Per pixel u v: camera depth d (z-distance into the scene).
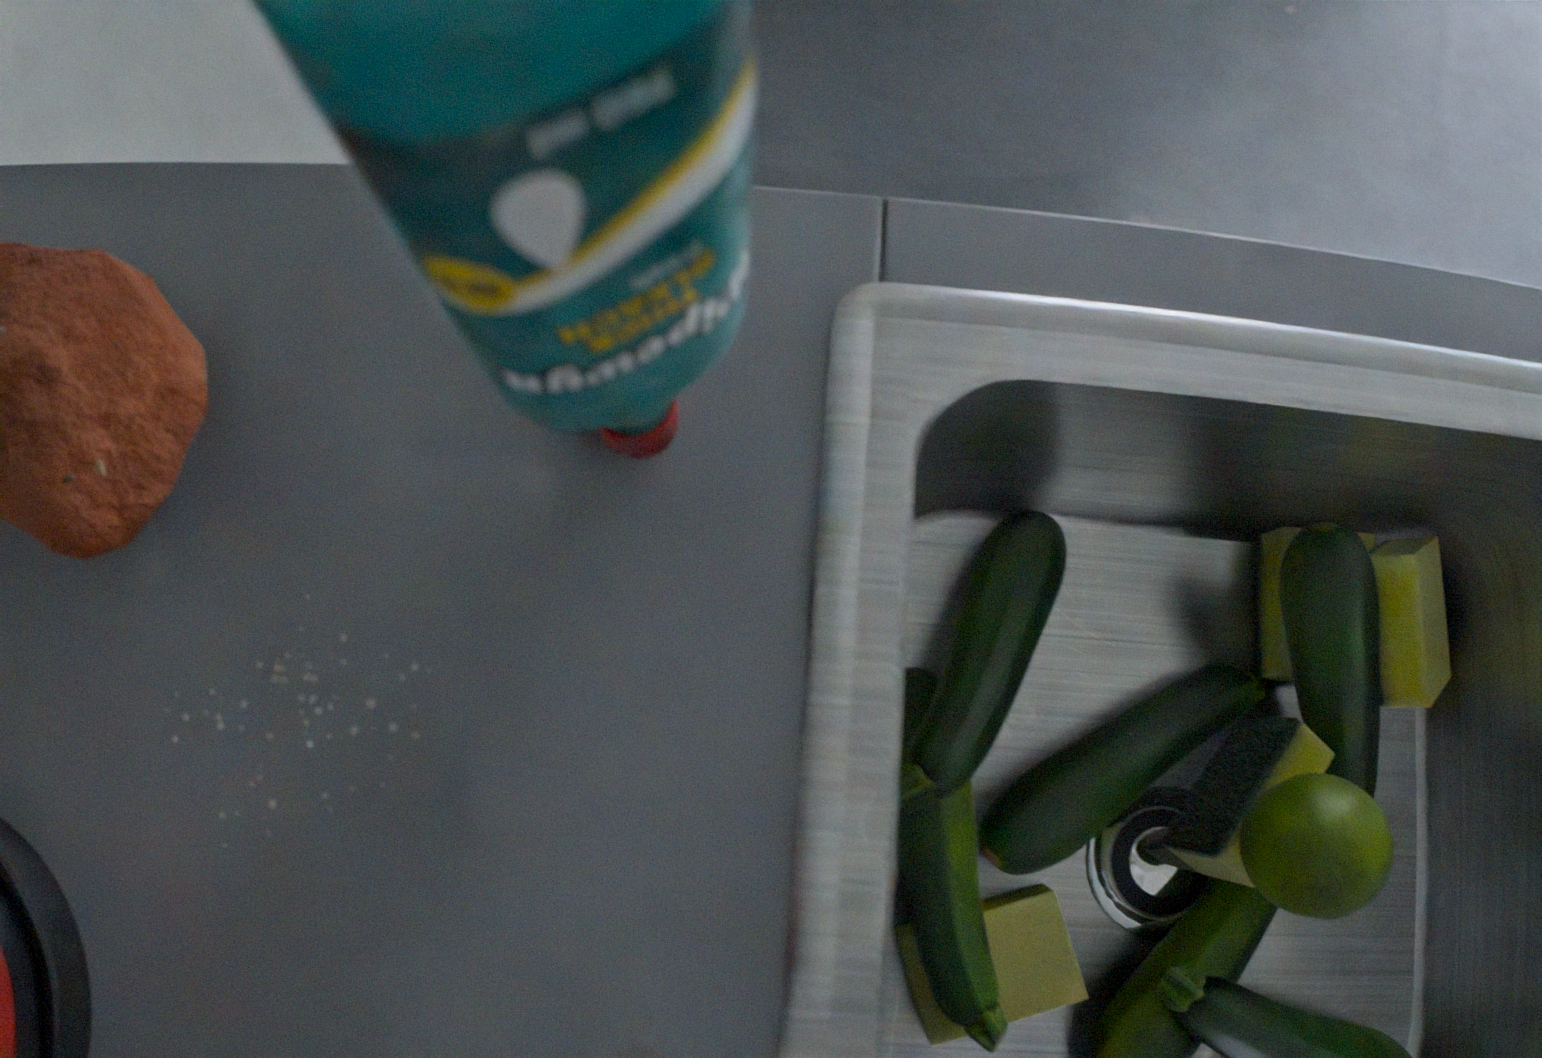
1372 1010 0.503
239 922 0.351
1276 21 1.493
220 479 0.387
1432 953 0.501
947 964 0.446
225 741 0.365
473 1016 0.345
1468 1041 0.461
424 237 0.179
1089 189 1.418
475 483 0.386
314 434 0.391
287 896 0.354
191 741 0.365
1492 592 0.491
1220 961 0.467
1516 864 0.451
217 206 0.412
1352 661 0.465
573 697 0.369
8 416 0.320
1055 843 0.474
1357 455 0.435
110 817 0.359
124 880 0.354
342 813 0.360
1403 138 1.450
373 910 0.353
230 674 0.370
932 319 0.399
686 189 0.193
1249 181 1.426
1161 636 0.546
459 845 0.358
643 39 0.146
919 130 1.437
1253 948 0.475
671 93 0.162
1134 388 0.396
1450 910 0.493
